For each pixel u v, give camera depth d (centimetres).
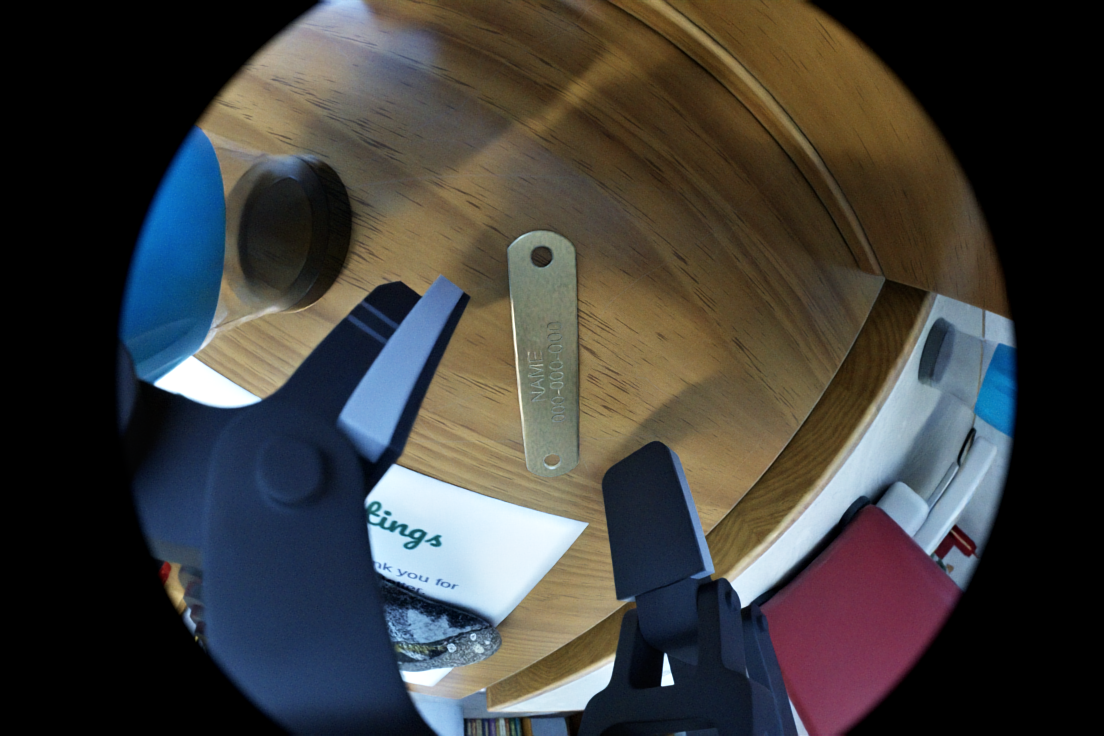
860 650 8.3
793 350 9.5
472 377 8.1
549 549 11.3
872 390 10.9
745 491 12.0
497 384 8.3
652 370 8.8
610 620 18.4
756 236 7.6
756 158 6.7
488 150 5.9
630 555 6.7
